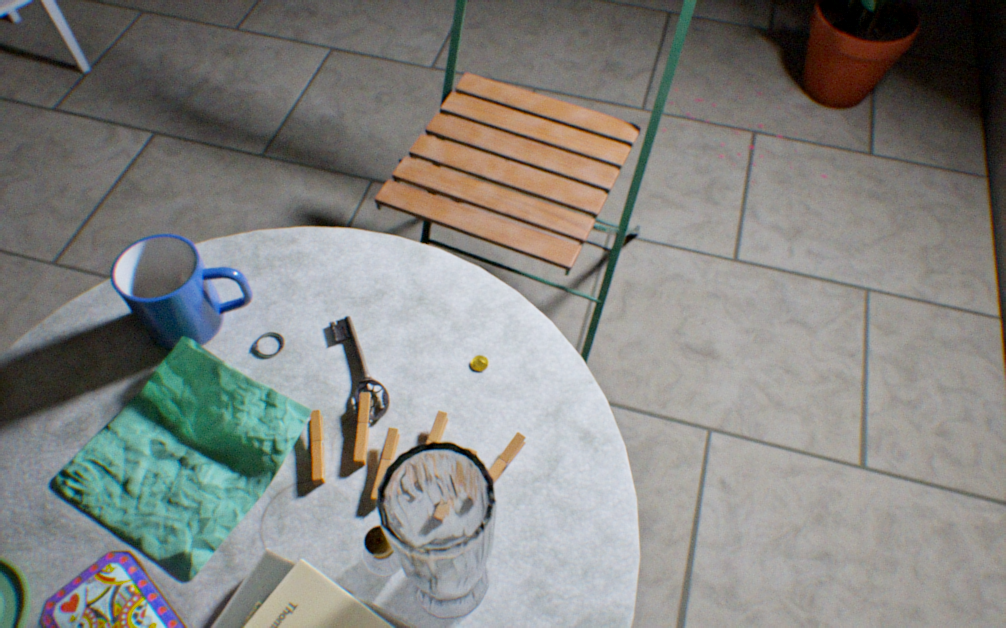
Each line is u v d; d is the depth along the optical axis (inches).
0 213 73.12
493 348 32.16
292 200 74.60
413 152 53.32
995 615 54.00
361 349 31.74
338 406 30.54
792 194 76.14
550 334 32.60
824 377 64.55
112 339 32.11
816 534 57.04
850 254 72.03
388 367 31.57
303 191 75.28
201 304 30.33
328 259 34.64
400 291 33.72
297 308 33.13
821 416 62.52
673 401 63.08
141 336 32.21
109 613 24.01
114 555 25.30
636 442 60.92
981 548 56.63
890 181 77.32
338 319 32.85
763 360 65.38
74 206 73.74
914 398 63.58
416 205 50.58
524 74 85.65
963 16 92.89
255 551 27.30
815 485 59.17
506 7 92.40
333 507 28.24
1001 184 74.70
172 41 87.79
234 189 75.30
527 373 31.52
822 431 61.78
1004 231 71.73
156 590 24.71
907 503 58.47
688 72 86.27
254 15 90.79
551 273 70.14
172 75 84.52
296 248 34.96
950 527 57.48
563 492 28.70
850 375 64.69
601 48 88.37
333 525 27.86
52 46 86.96
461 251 64.01
